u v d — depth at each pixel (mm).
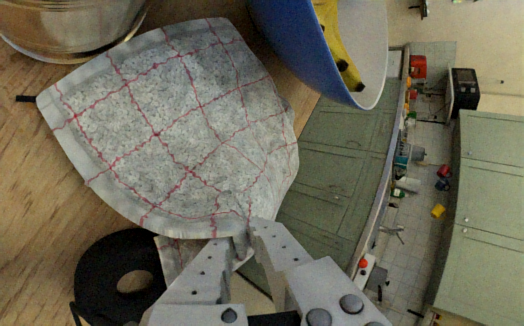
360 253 922
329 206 1229
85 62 89
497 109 1278
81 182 99
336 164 1390
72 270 94
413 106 1886
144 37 99
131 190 95
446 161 1395
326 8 185
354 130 1478
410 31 1539
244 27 173
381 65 223
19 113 68
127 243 107
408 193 1464
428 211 1282
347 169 1318
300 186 1433
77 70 83
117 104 98
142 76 101
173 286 58
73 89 83
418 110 1843
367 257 974
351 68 170
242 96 154
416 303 958
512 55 1003
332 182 1323
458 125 1279
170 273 121
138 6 63
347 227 1084
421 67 1593
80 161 82
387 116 1379
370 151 1291
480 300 601
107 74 91
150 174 109
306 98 268
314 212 1260
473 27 1101
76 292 81
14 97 65
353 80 166
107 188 86
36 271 76
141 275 134
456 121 1372
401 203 1453
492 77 1272
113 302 103
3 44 55
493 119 1052
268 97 171
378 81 214
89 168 84
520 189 732
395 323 951
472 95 1205
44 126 80
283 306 56
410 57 1645
